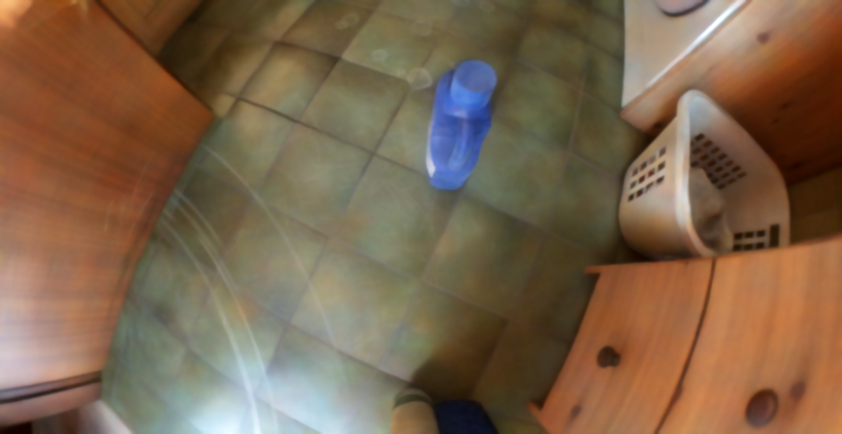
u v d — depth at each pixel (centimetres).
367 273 58.7
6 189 21.4
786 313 10.2
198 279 58.9
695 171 47.5
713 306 20.4
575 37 72.5
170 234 61.5
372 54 71.2
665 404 20.0
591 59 70.4
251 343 55.5
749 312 15.0
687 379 19.1
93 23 27.1
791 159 31.3
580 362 40.5
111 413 48.7
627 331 33.7
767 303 13.0
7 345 21.1
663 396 21.0
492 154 64.0
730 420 10.8
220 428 50.1
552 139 64.6
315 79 69.9
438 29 73.0
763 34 21.0
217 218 62.2
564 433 33.1
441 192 62.2
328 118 67.1
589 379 35.9
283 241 60.6
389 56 70.9
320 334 55.9
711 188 43.9
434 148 51.2
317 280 58.6
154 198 58.0
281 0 78.3
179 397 51.7
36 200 28.0
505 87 68.1
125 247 53.2
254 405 51.9
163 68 47.9
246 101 69.4
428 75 69.2
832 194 19.7
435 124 46.9
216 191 63.7
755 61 26.1
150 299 57.6
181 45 76.4
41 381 28.9
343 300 57.5
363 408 51.9
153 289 58.3
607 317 40.0
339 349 55.2
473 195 62.0
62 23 21.8
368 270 58.9
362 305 57.2
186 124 58.9
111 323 52.8
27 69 19.4
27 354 26.2
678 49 41.4
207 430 49.7
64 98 28.1
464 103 38.8
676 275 28.8
